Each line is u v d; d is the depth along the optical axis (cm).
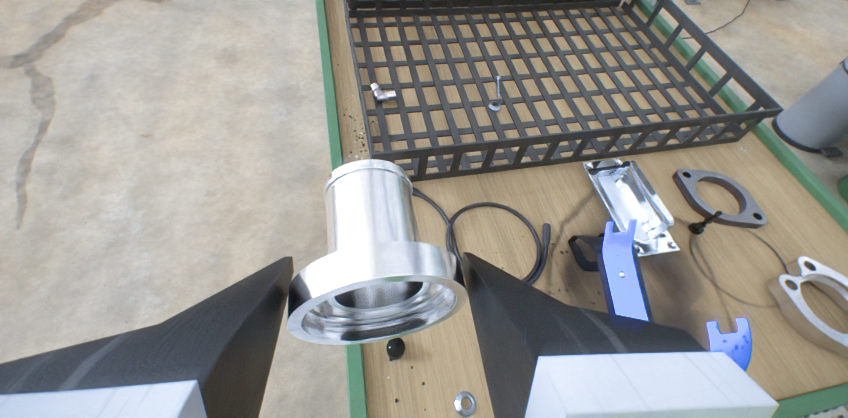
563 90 63.8
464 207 47.9
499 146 47.4
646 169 55.9
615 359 7.1
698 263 47.7
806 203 55.1
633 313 40.7
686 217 51.6
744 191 53.5
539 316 8.6
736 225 51.2
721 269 47.6
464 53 66.9
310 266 10.4
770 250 50.0
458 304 12.6
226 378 7.3
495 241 46.4
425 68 64.1
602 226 49.4
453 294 12.9
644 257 47.4
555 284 44.0
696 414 6.4
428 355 38.2
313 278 10.1
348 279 9.7
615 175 53.0
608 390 6.5
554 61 68.8
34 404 5.7
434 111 58.4
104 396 5.9
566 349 7.5
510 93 62.7
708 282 46.4
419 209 47.9
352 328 13.8
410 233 12.5
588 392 6.4
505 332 8.7
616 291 41.0
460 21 72.7
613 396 6.4
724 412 6.4
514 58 67.9
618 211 50.6
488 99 60.7
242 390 8.1
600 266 41.5
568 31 74.6
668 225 45.6
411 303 14.2
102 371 6.6
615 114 61.8
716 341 29.8
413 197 48.9
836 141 176.5
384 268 9.8
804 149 181.4
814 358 42.6
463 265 13.0
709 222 48.1
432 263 10.5
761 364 41.5
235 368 7.7
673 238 49.5
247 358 8.4
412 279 10.1
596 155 55.0
